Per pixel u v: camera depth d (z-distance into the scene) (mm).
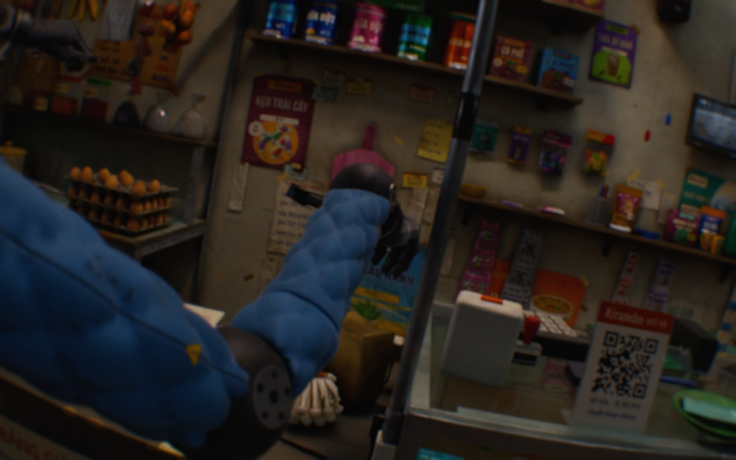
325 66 1920
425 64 1751
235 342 313
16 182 191
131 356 228
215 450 287
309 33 1787
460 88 1872
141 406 242
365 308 2024
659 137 1801
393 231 621
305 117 1952
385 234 619
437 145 1908
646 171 1825
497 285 1950
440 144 1906
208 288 2097
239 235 2049
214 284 2091
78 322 207
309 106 1945
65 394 224
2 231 179
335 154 1960
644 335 588
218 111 1993
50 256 196
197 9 1948
